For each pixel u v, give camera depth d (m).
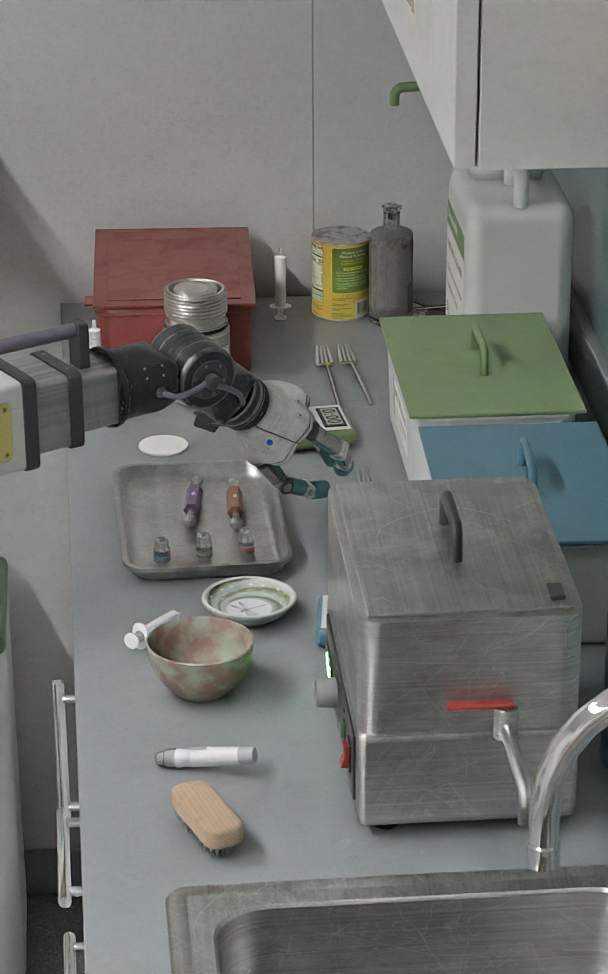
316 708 2.764
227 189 3.700
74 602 2.960
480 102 2.250
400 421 3.258
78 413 2.848
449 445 3.023
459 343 3.283
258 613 2.923
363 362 3.557
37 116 3.625
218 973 2.359
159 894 2.466
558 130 2.268
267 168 3.692
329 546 2.694
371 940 2.474
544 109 2.258
